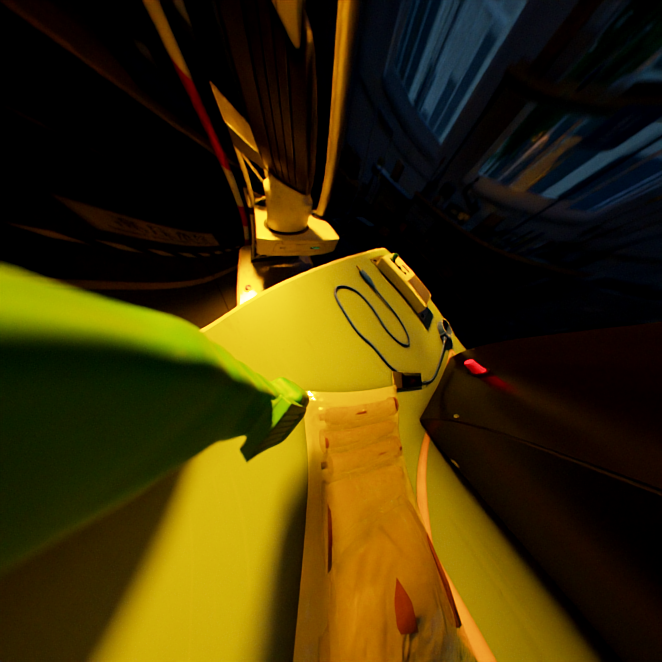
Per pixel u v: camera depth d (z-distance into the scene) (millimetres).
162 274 854
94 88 1323
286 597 106
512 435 124
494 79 2038
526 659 149
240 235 1253
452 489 173
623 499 111
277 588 105
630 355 158
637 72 1862
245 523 106
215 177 1499
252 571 104
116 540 98
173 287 836
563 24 1763
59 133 1063
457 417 152
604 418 124
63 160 994
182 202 1169
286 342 185
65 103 1173
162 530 100
